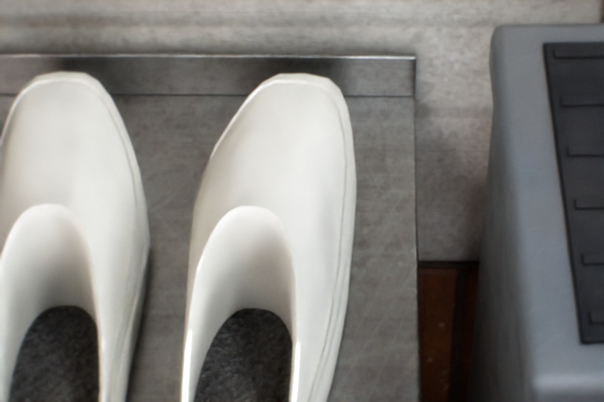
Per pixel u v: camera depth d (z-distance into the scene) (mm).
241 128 916
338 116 941
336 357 903
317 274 855
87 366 873
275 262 858
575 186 802
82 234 842
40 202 853
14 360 871
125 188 903
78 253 856
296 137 900
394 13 1000
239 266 866
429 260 1150
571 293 766
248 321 889
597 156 813
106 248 854
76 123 913
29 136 904
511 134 828
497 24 1003
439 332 1191
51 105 931
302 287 835
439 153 1079
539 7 993
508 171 817
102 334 832
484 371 981
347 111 963
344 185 915
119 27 1013
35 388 865
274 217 842
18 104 948
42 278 876
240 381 866
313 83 954
